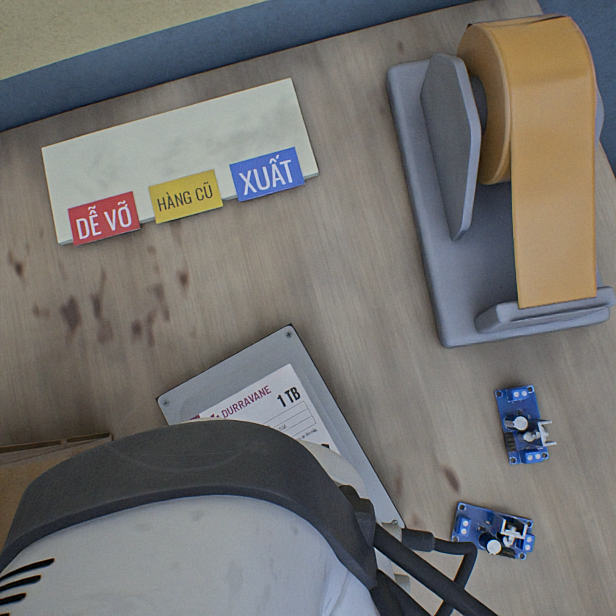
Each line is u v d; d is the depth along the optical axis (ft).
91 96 1.368
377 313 1.234
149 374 1.236
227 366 1.146
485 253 1.172
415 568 0.450
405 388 1.200
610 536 1.121
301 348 1.144
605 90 2.128
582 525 1.128
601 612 1.094
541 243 0.961
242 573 0.288
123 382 1.236
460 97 0.963
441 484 1.160
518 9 1.356
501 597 1.111
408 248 1.258
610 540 1.119
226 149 1.306
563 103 0.875
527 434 1.122
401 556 0.455
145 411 1.221
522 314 0.988
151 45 1.251
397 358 1.213
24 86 1.258
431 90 1.142
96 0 1.075
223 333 1.244
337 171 1.302
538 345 1.202
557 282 0.978
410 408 1.192
